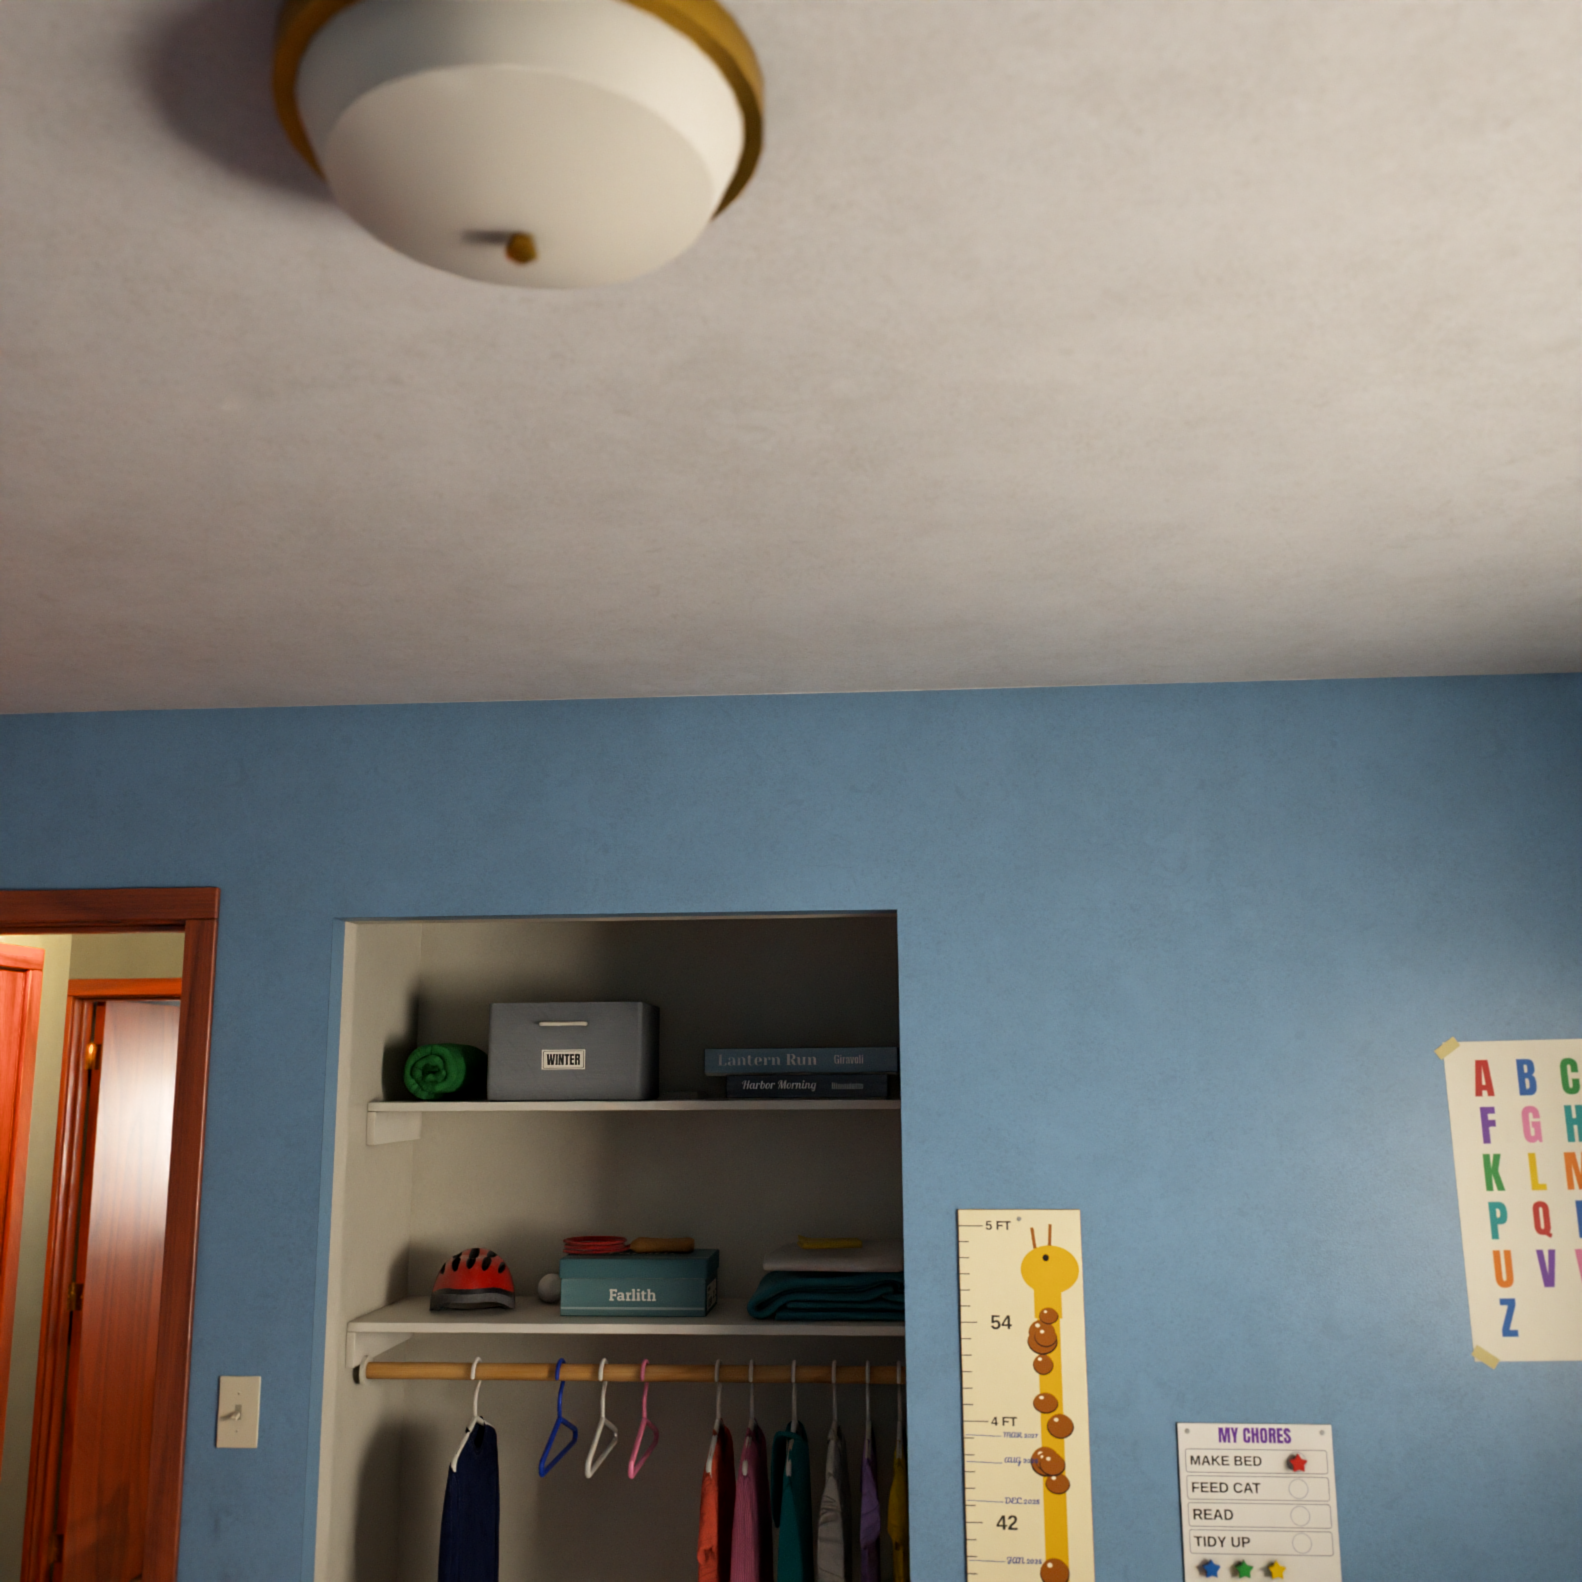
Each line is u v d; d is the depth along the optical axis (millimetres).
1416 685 2579
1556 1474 2339
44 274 1262
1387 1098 2460
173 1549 2473
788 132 1078
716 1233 3251
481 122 923
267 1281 2553
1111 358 1424
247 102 1041
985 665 2496
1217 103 1049
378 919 2688
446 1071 3083
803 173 1128
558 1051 3070
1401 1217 2425
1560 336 1386
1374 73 1019
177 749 2740
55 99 1037
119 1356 5293
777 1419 3172
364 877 2668
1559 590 2124
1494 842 2520
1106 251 1238
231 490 1730
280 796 2708
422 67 897
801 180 1136
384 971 3180
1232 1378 2402
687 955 3366
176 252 1230
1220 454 1647
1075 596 2136
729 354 1411
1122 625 2277
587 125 932
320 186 1140
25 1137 3829
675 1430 3185
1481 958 2488
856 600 2148
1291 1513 2355
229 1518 2488
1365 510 1815
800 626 2271
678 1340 3217
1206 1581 2348
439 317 1338
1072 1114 2496
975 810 2601
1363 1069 2471
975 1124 2506
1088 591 2114
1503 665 2517
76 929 2733
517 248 1001
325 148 971
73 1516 4986
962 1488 2405
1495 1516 2335
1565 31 979
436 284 1282
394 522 1833
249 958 2658
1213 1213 2450
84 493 1736
